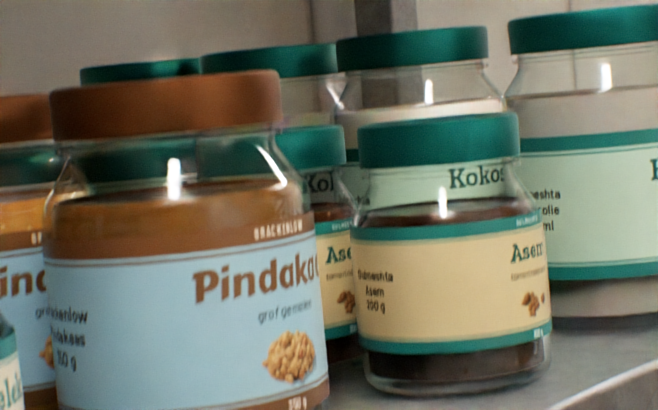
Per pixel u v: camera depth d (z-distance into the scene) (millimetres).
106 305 393
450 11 1292
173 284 389
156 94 391
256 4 1090
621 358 534
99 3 968
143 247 388
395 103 1134
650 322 600
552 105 587
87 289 396
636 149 577
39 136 453
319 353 417
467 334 489
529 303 498
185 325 389
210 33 1050
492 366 494
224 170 540
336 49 661
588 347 559
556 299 593
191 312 389
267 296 398
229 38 1066
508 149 499
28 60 920
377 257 498
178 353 390
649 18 584
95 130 396
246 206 397
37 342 446
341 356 544
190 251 388
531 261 499
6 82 906
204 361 391
